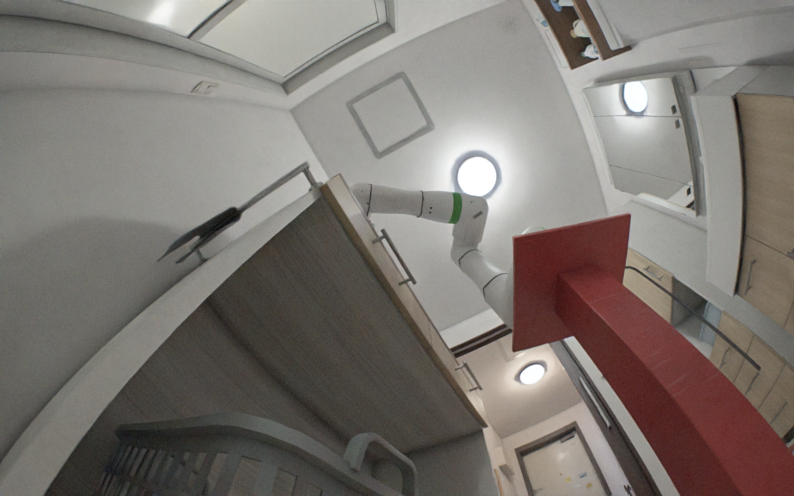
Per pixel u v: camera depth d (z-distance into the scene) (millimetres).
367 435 220
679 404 187
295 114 1963
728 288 594
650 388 245
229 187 927
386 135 2023
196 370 475
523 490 2348
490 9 1711
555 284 544
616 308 385
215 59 889
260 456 148
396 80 1899
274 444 160
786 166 262
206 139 890
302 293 596
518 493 2341
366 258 581
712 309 792
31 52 157
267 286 591
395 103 1952
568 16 1268
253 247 272
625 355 310
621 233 511
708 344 879
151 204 559
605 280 465
